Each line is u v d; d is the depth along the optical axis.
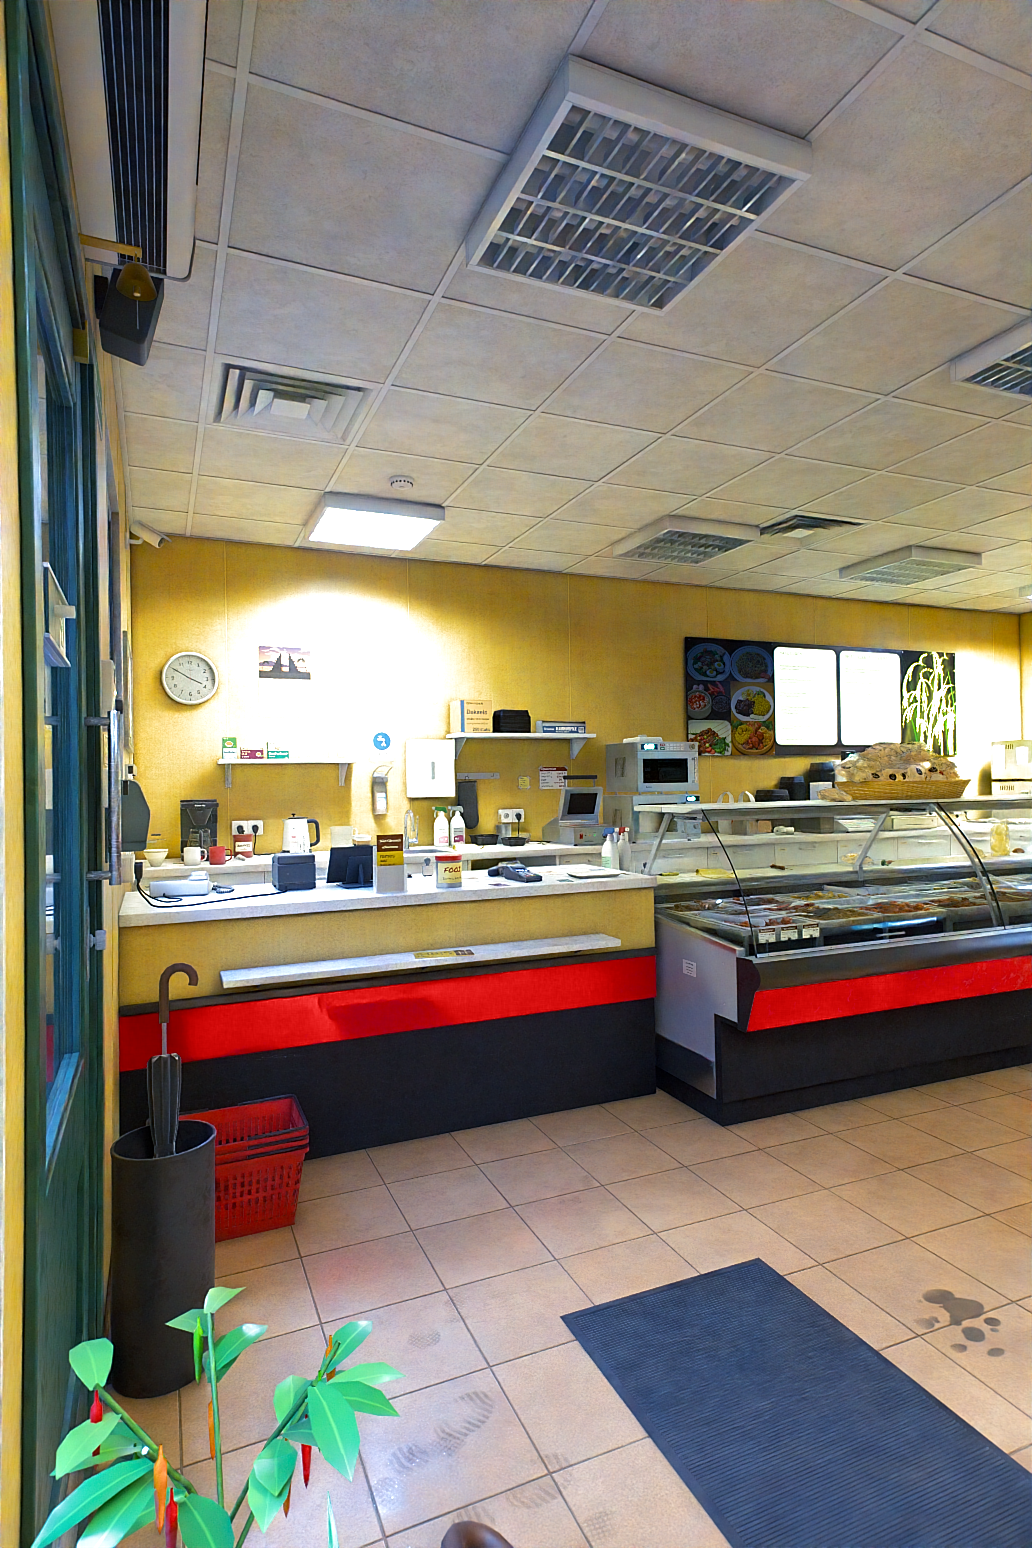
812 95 1.846
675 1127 3.183
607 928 3.436
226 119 1.884
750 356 2.944
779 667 6.595
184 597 4.907
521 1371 1.892
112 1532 0.504
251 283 2.479
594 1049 3.417
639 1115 3.301
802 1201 2.622
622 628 6.072
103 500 2.207
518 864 3.518
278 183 2.079
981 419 3.502
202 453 3.715
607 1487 1.587
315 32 1.675
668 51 1.729
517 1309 2.109
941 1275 2.236
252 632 5.053
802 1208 2.580
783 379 3.117
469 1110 3.200
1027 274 2.516
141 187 1.555
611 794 6.012
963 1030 3.650
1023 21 1.690
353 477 4.021
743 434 3.601
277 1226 2.511
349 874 3.353
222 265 2.388
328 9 1.628
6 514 0.725
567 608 5.897
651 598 6.173
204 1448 1.699
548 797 5.814
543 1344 1.979
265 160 2.004
